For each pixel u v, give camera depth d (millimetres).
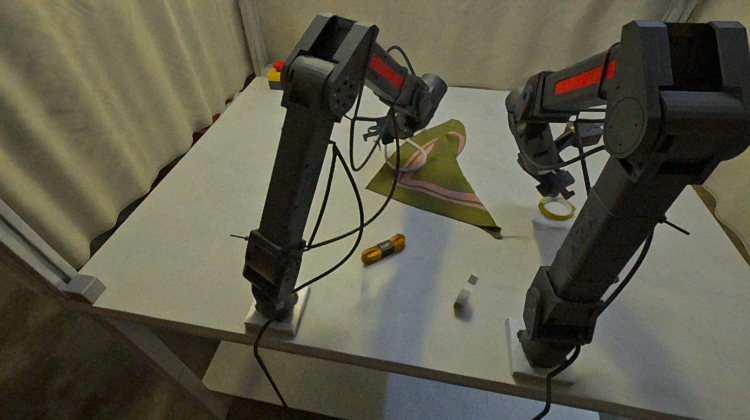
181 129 898
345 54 406
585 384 510
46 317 1530
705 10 877
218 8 1003
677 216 746
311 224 738
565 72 435
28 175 579
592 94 378
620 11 963
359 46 408
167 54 845
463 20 1036
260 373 1134
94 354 1413
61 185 627
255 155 913
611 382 511
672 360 533
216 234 721
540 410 1051
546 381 486
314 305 604
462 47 1093
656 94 277
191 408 1271
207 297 617
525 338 513
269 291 527
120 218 1952
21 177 563
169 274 652
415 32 1105
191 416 1252
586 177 475
